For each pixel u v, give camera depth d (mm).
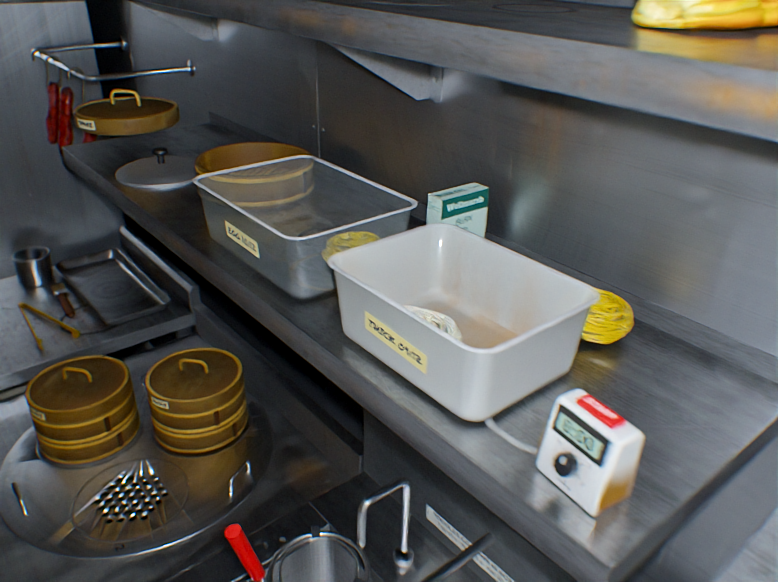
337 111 1225
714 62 421
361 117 1174
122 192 1210
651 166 773
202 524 1292
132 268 2091
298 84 1300
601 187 834
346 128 1219
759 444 676
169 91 1802
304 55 1256
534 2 773
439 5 715
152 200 1178
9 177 1965
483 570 1116
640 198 796
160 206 1153
